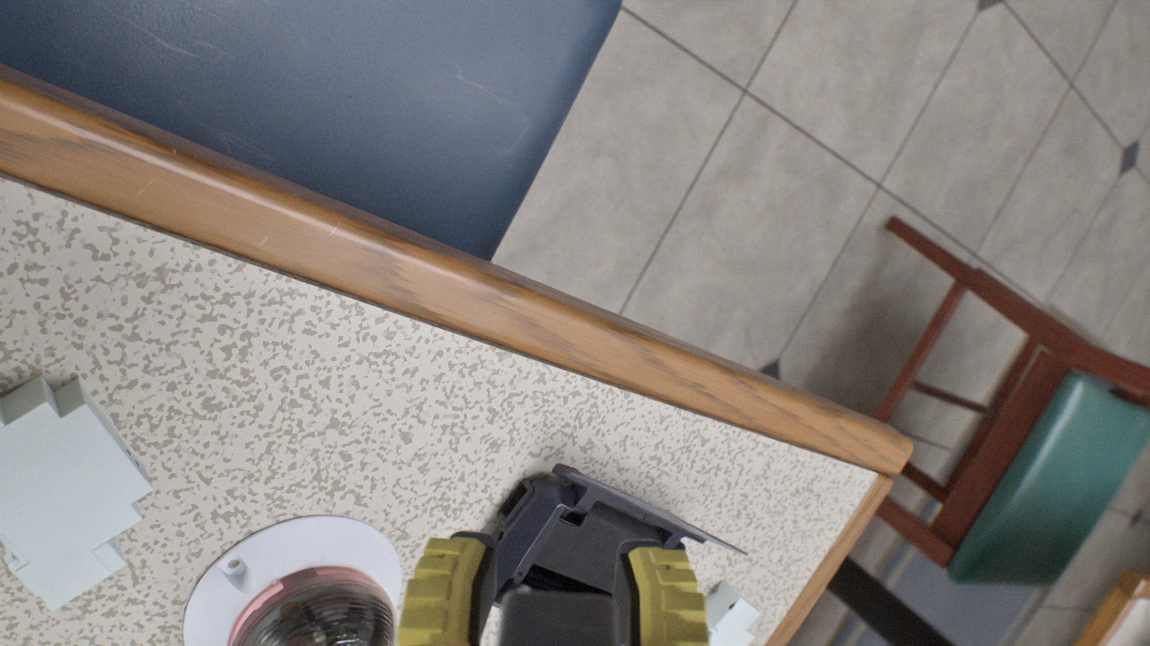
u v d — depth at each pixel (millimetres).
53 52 512
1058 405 1460
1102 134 2085
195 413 361
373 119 636
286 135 608
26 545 325
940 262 1684
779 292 1706
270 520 401
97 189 306
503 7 653
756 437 557
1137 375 1401
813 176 1624
